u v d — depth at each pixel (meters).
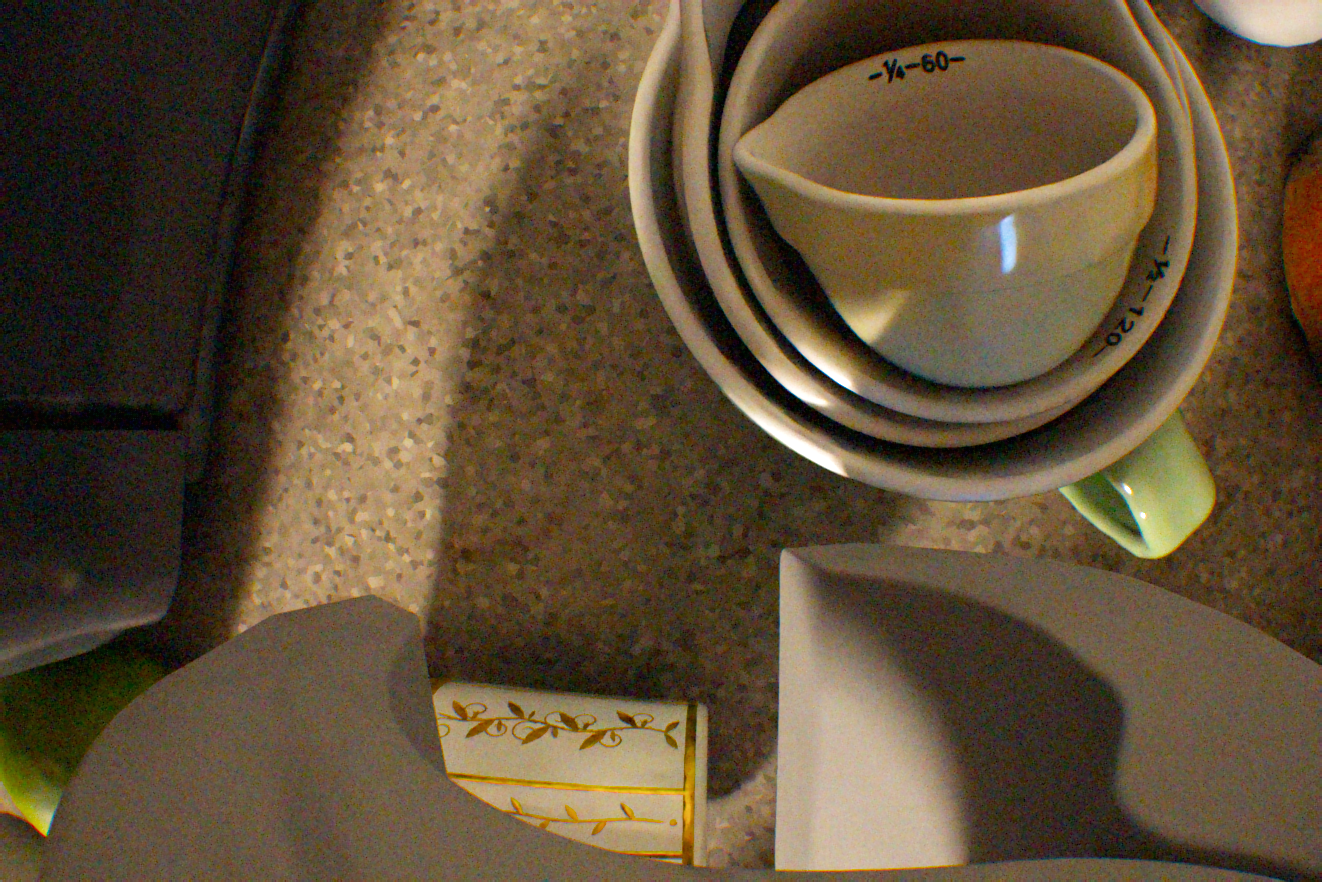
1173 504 0.112
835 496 0.185
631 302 0.193
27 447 0.125
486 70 0.199
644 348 0.192
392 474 0.202
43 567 0.131
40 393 0.130
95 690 0.165
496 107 0.199
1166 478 0.112
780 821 0.111
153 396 0.169
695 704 0.160
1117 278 0.091
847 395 0.122
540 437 0.196
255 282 0.209
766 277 0.114
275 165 0.209
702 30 0.095
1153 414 0.108
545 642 0.195
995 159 0.124
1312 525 0.164
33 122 0.112
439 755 0.072
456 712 0.150
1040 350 0.096
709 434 0.190
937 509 0.182
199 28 0.155
